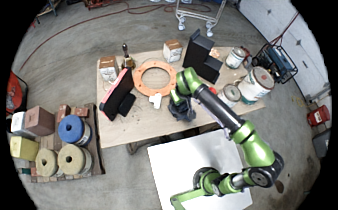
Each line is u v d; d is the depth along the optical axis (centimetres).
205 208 64.5
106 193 107.6
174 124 65.7
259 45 236.4
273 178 21.9
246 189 70.5
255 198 117.9
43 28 197.4
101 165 116.3
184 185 69.2
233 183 38.8
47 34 188.1
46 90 140.8
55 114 118.9
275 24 213.1
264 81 60.7
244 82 69.5
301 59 181.7
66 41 180.7
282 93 187.7
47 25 202.1
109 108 51.5
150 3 252.0
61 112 109.7
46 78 147.9
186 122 66.8
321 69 143.1
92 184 108.8
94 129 119.2
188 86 34.3
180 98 45.3
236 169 75.5
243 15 294.9
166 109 68.4
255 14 254.7
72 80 151.2
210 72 72.2
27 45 173.5
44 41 176.2
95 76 157.1
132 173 118.9
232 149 80.6
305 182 127.2
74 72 156.4
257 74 62.0
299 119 171.4
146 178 118.6
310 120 165.9
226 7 298.4
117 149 126.2
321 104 159.5
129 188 112.8
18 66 150.9
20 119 84.6
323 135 134.0
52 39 181.9
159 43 193.1
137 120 64.3
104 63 62.8
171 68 77.3
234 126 27.8
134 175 118.4
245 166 132.6
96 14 219.6
